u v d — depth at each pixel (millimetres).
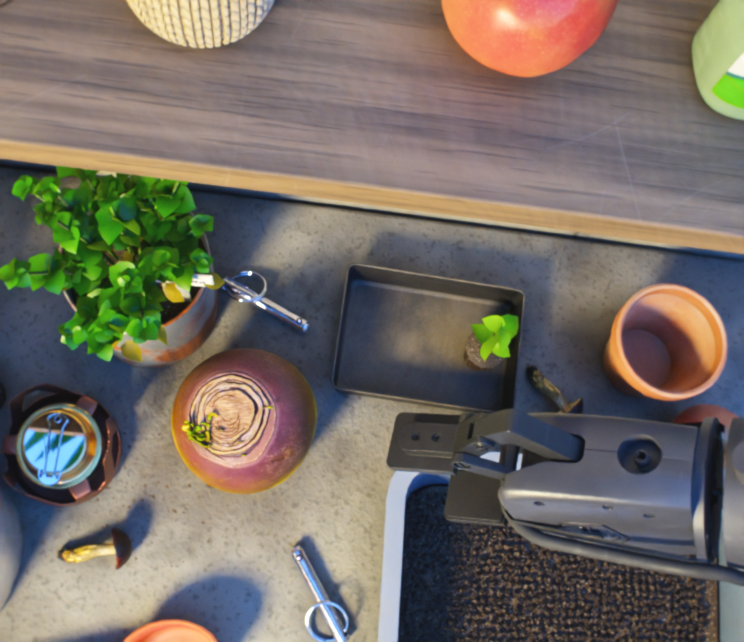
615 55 470
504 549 822
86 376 888
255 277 926
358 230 947
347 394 905
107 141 436
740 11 419
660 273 964
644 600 815
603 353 934
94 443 836
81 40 447
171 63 448
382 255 943
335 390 905
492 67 436
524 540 821
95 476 865
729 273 970
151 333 663
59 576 842
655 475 460
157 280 763
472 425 494
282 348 911
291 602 853
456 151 449
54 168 941
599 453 474
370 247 944
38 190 673
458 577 808
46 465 810
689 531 474
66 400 879
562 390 924
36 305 901
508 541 824
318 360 911
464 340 925
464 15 415
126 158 437
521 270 951
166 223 740
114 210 689
